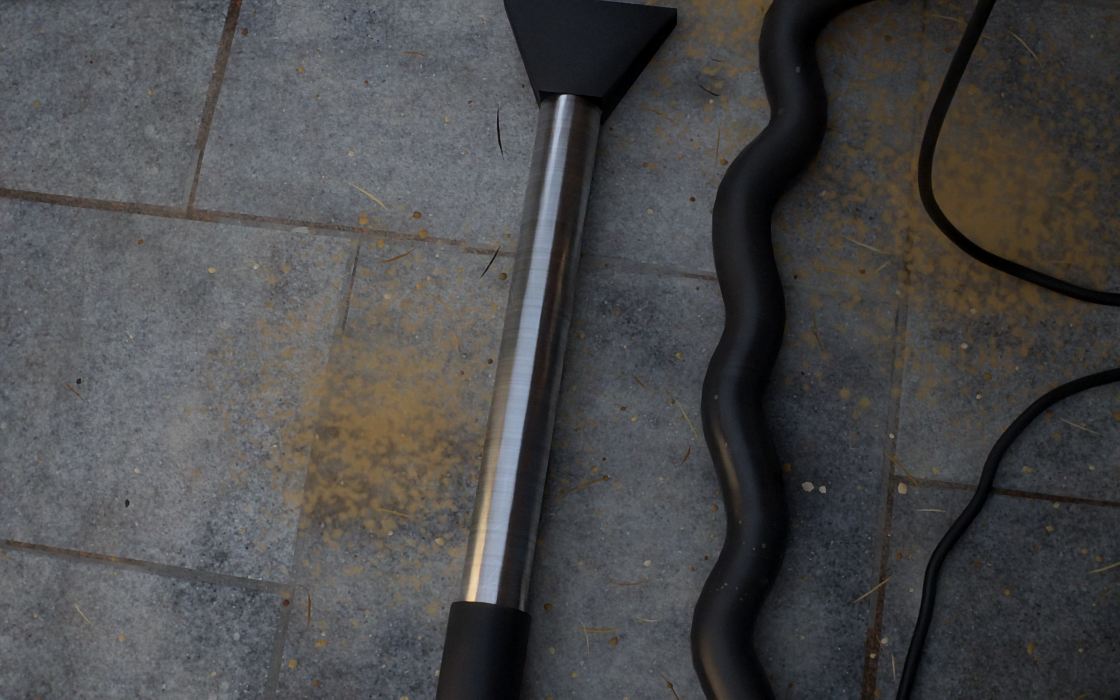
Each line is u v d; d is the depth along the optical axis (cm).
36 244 99.7
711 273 97.3
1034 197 97.9
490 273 97.9
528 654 90.9
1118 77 100.1
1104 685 88.9
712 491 93.3
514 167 99.9
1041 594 90.6
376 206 99.5
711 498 93.2
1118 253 96.6
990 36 101.3
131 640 92.0
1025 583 90.9
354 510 93.7
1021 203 97.6
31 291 98.7
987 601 90.7
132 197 100.3
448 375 96.0
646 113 100.6
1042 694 88.9
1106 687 88.9
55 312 98.2
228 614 92.3
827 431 94.1
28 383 96.9
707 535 92.5
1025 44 101.0
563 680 90.4
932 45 101.2
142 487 94.7
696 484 93.5
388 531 93.4
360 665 91.1
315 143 100.9
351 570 92.6
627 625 91.2
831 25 101.9
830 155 99.2
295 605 92.3
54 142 101.8
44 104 102.6
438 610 91.9
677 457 94.0
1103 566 90.9
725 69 101.3
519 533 89.4
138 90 102.6
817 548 92.0
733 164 96.6
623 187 99.2
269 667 91.3
